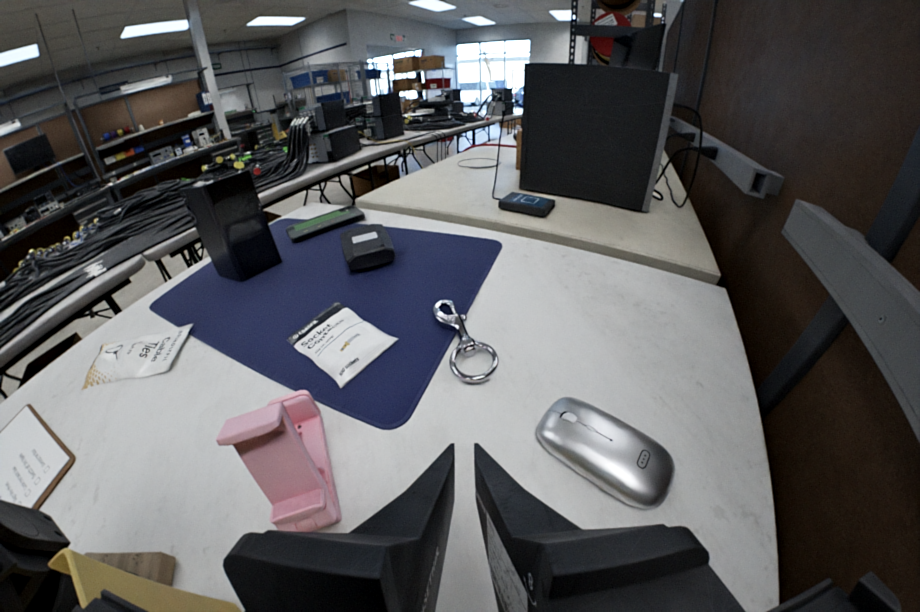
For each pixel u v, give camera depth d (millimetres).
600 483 186
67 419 217
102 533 141
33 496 139
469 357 299
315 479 168
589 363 285
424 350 304
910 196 117
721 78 660
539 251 460
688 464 195
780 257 331
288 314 358
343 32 5141
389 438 233
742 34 490
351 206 620
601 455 192
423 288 389
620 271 411
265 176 1569
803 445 205
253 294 398
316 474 170
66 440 197
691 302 350
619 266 421
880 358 107
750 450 192
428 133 2298
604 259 438
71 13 1493
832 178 226
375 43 5786
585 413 220
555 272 413
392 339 314
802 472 193
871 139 161
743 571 128
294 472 162
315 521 160
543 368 284
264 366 290
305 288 402
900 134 125
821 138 244
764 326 343
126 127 2434
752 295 397
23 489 140
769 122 385
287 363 294
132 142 2657
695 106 938
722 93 651
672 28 1839
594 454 194
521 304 361
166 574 128
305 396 224
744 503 162
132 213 1320
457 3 5265
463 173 833
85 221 2096
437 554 71
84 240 1145
